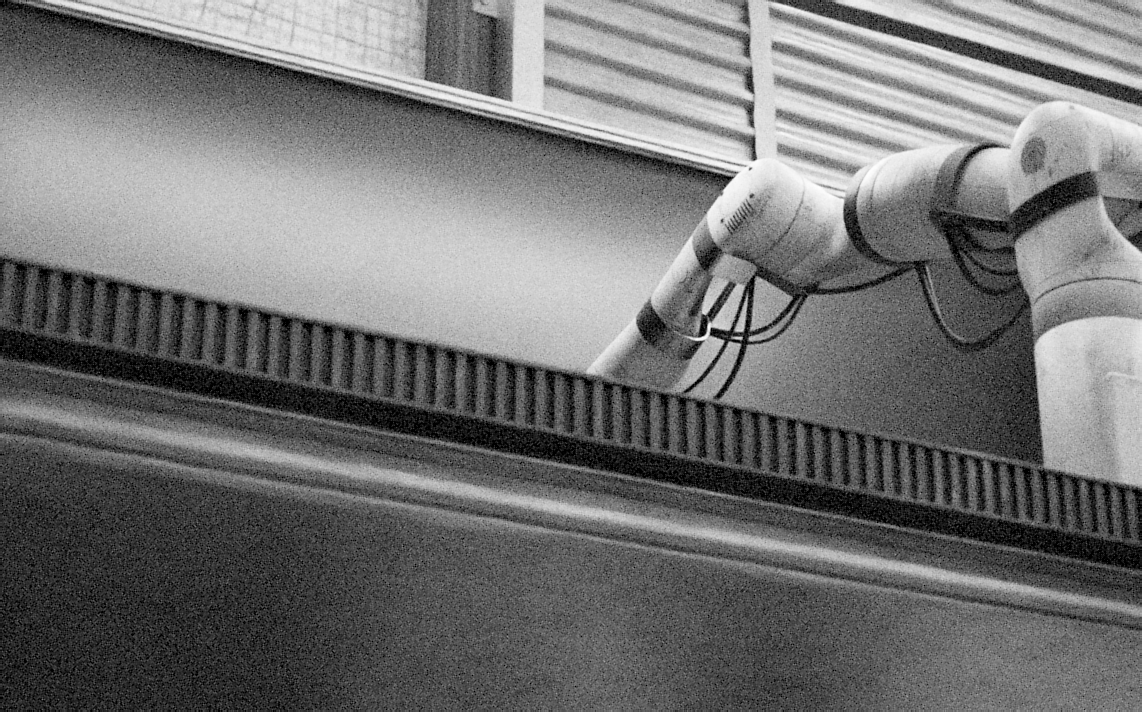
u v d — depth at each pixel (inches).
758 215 84.52
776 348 126.65
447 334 118.08
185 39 117.53
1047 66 120.85
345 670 74.10
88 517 62.48
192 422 53.54
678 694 76.24
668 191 127.45
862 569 60.27
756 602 68.31
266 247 115.46
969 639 71.27
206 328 52.78
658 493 58.77
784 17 188.75
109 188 112.94
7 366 52.33
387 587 67.25
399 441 56.02
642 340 88.12
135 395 53.66
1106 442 66.35
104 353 51.72
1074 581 62.91
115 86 115.16
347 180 118.91
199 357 52.53
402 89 121.55
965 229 76.62
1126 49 207.66
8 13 114.10
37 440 53.08
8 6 114.24
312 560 65.32
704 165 128.46
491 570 65.98
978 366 132.33
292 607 68.81
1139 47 208.63
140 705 77.53
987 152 76.93
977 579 61.52
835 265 84.33
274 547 64.42
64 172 112.22
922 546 61.70
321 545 64.28
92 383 53.12
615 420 56.58
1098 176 69.46
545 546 64.29
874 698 76.60
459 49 174.41
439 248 119.77
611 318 122.74
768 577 60.81
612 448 56.36
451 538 63.77
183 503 61.57
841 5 115.96
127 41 116.39
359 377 54.00
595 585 67.05
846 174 186.12
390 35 178.38
